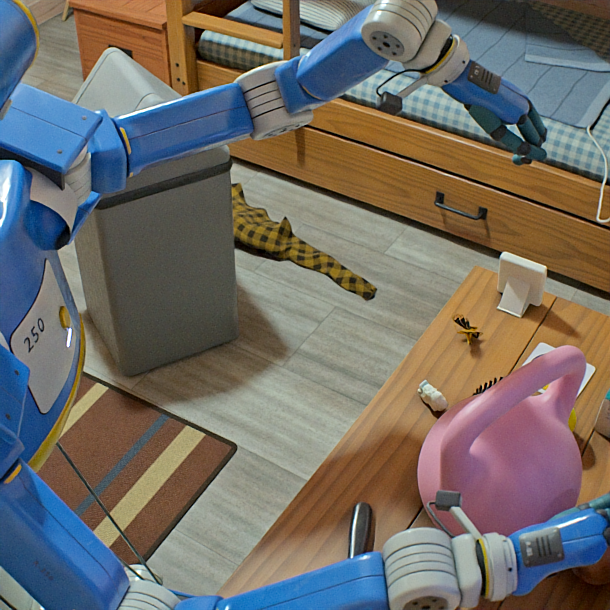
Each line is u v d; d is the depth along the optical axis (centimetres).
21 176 113.0
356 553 118.3
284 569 119.0
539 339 149.0
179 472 238.9
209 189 236.8
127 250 236.8
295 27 287.7
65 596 92.7
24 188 112.7
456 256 301.3
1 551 92.5
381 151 301.6
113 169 124.0
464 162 283.5
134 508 230.7
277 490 233.9
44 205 117.0
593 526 82.8
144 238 237.0
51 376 114.5
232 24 302.0
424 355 147.5
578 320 151.9
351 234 312.1
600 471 128.0
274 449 244.1
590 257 275.1
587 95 279.1
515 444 108.9
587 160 261.7
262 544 122.1
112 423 252.4
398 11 99.8
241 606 92.3
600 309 279.3
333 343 273.2
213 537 223.8
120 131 124.2
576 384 113.0
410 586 82.8
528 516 108.0
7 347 100.3
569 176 264.3
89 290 270.1
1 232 103.7
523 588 84.2
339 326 278.6
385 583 86.1
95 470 240.3
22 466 95.0
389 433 135.7
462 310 155.0
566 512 86.5
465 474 106.9
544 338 149.1
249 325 280.5
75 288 296.6
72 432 250.4
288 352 271.2
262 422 251.4
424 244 306.6
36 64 417.8
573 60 295.4
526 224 282.8
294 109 125.4
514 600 113.3
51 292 115.9
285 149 325.3
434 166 294.1
